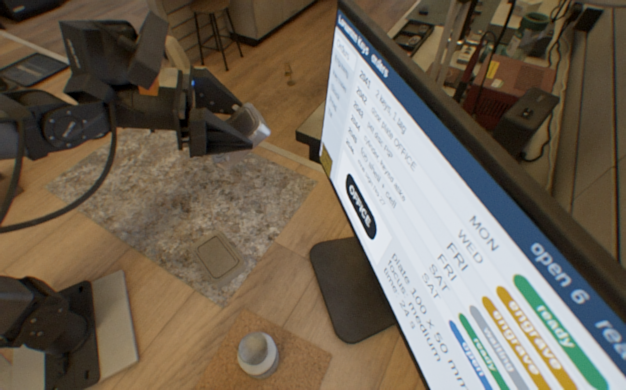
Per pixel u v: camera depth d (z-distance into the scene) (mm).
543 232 192
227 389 473
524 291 214
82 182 739
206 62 2664
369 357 500
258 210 682
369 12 3251
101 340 510
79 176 752
